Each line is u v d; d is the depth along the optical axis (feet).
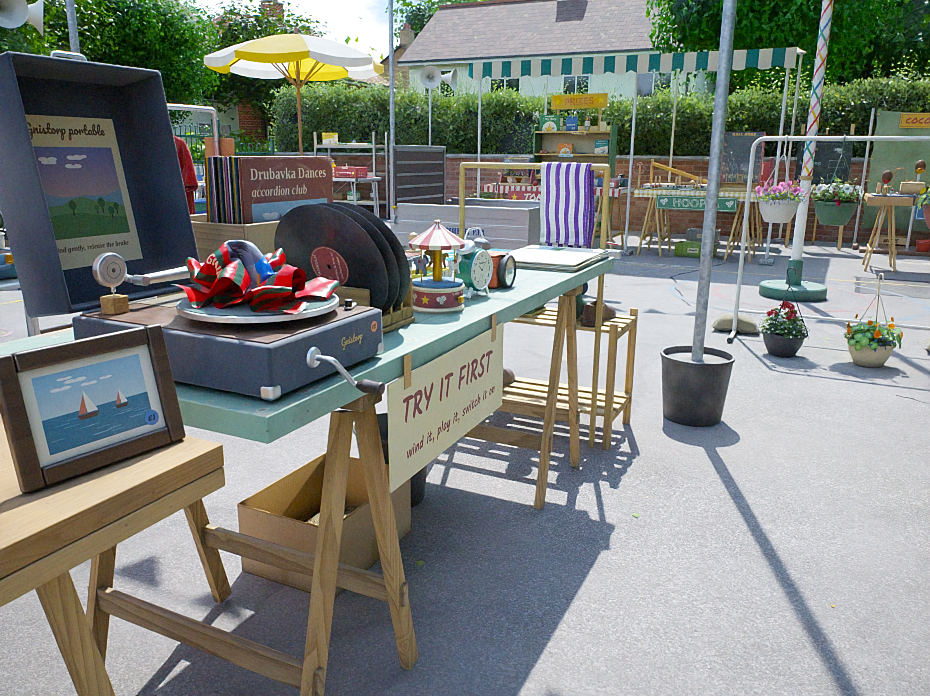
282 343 3.326
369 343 3.979
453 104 41.562
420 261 5.261
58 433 2.677
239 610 5.944
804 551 6.920
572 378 8.107
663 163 35.138
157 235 4.670
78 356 2.731
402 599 4.949
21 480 2.554
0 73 3.617
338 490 4.109
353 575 5.099
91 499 2.549
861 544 7.056
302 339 3.447
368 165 42.347
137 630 5.683
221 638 4.394
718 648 5.542
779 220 14.244
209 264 3.663
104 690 2.806
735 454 9.164
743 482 8.377
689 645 5.573
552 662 5.371
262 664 4.281
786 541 7.098
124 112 4.539
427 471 8.585
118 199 4.466
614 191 27.007
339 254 4.414
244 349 3.303
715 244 26.905
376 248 4.266
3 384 2.516
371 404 4.136
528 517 7.519
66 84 4.201
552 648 5.524
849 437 9.759
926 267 25.159
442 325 4.905
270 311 3.536
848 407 10.934
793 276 19.398
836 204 13.562
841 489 8.224
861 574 6.546
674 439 9.631
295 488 7.052
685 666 5.343
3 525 2.367
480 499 7.901
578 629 5.749
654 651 5.502
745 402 11.112
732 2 9.028
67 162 4.180
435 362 4.531
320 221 4.335
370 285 4.447
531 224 18.442
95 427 2.789
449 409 4.794
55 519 2.409
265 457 8.933
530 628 5.755
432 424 4.596
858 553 6.894
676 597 6.179
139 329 2.937
